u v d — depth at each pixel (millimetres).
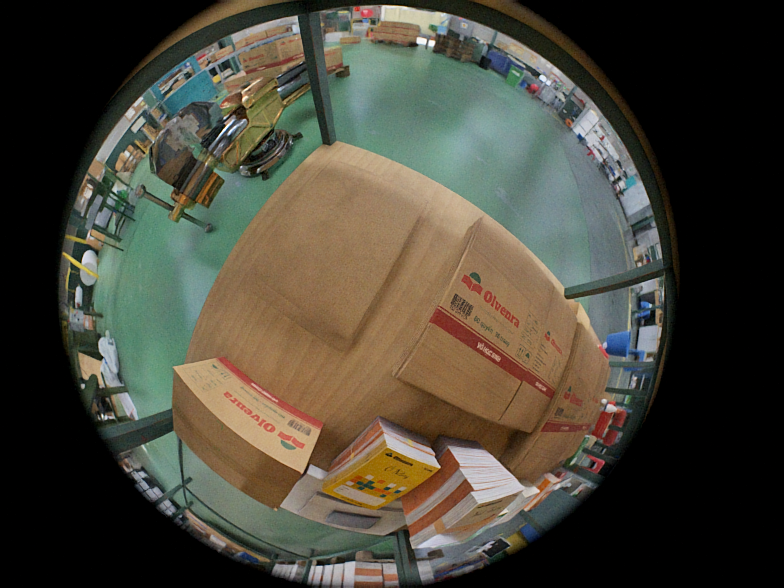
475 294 363
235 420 216
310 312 415
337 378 401
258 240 474
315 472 303
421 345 341
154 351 521
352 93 944
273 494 149
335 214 469
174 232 685
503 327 346
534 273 376
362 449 300
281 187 515
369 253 446
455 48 1597
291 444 240
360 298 424
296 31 970
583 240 717
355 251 447
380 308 439
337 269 437
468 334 344
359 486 220
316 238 454
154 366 497
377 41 2156
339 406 384
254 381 389
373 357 414
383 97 927
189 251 656
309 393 390
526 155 859
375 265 440
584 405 230
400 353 416
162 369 503
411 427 370
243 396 302
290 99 572
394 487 219
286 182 519
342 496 208
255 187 725
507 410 297
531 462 207
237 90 349
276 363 404
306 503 237
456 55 1722
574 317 345
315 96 349
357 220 465
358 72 1105
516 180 774
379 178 497
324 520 201
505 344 337
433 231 483
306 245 450
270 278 431
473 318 351
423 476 226
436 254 469
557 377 304
